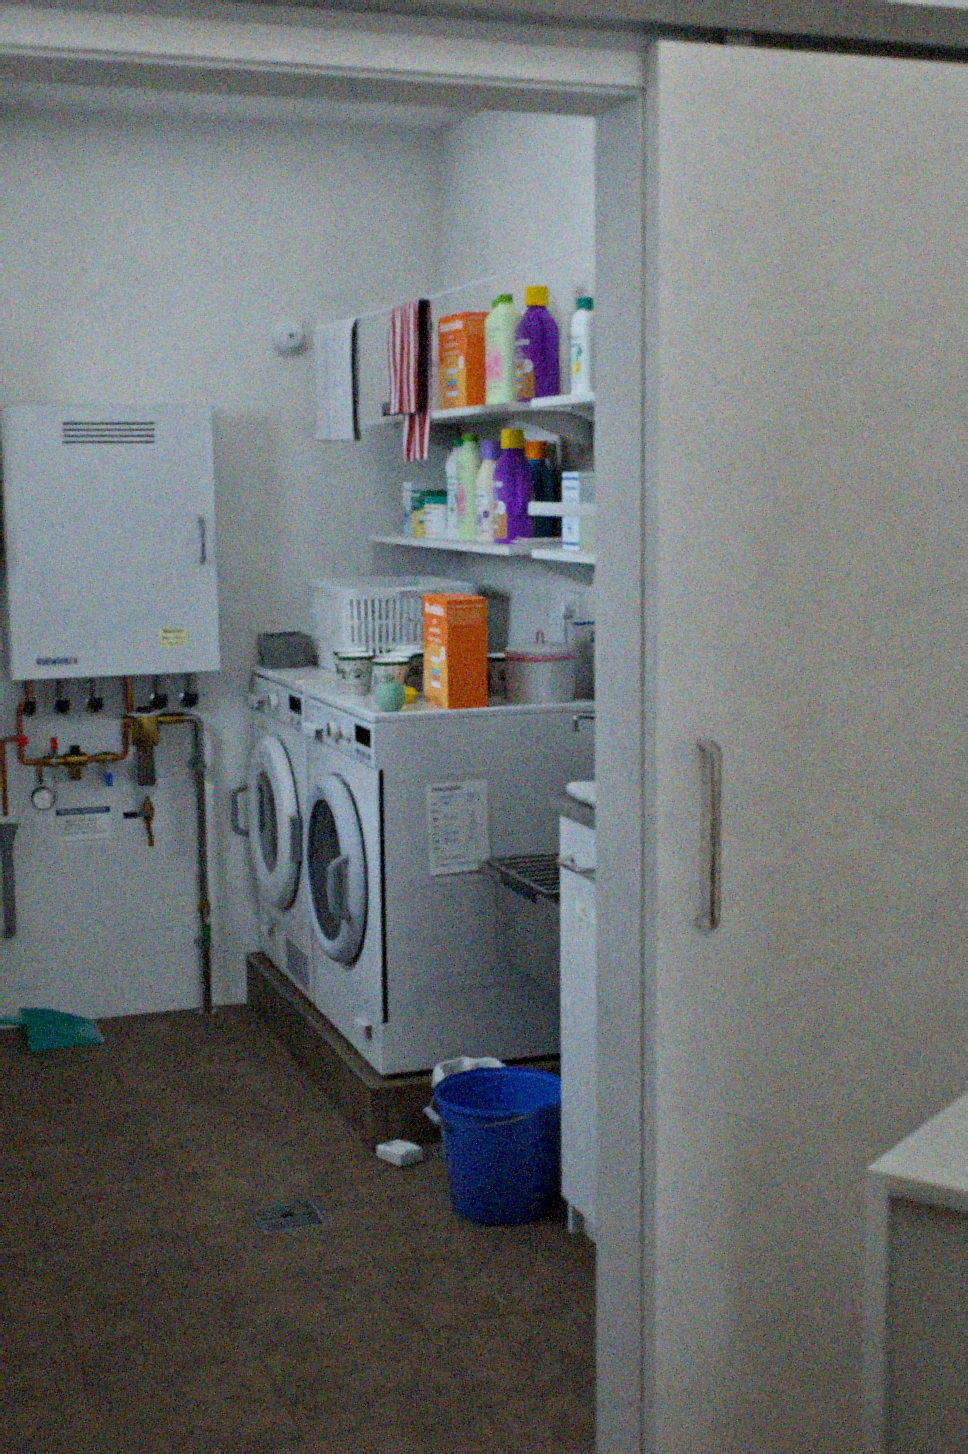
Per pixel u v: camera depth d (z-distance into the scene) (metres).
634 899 2.498
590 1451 2.889
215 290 5.102
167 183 5.021
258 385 5.176
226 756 5.280
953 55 2.466
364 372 5.275
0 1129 4.354
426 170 5.262
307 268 5.181
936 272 2.454
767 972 2.502
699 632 2.402
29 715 5.070
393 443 5.331
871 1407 2.053
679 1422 2.546
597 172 2.477
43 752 5.102
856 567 2.469
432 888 4.189
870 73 2.384
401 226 5.258
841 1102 2.570
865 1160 2.596
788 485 2.419
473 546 4.463
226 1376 3.143
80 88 4.619
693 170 2.317
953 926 2.596
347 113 4.969
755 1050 2.511
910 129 2.414
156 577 4.932
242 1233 3.739
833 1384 2.626
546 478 4.522
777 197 2.361
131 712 5.057
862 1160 2.594
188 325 5.089
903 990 2.581
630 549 2.445
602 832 2.589
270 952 5.221
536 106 2.402
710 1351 2.548
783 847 2.486
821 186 2.380
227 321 5.124
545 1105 3.925
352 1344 3.254
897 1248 2.030
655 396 2.347
